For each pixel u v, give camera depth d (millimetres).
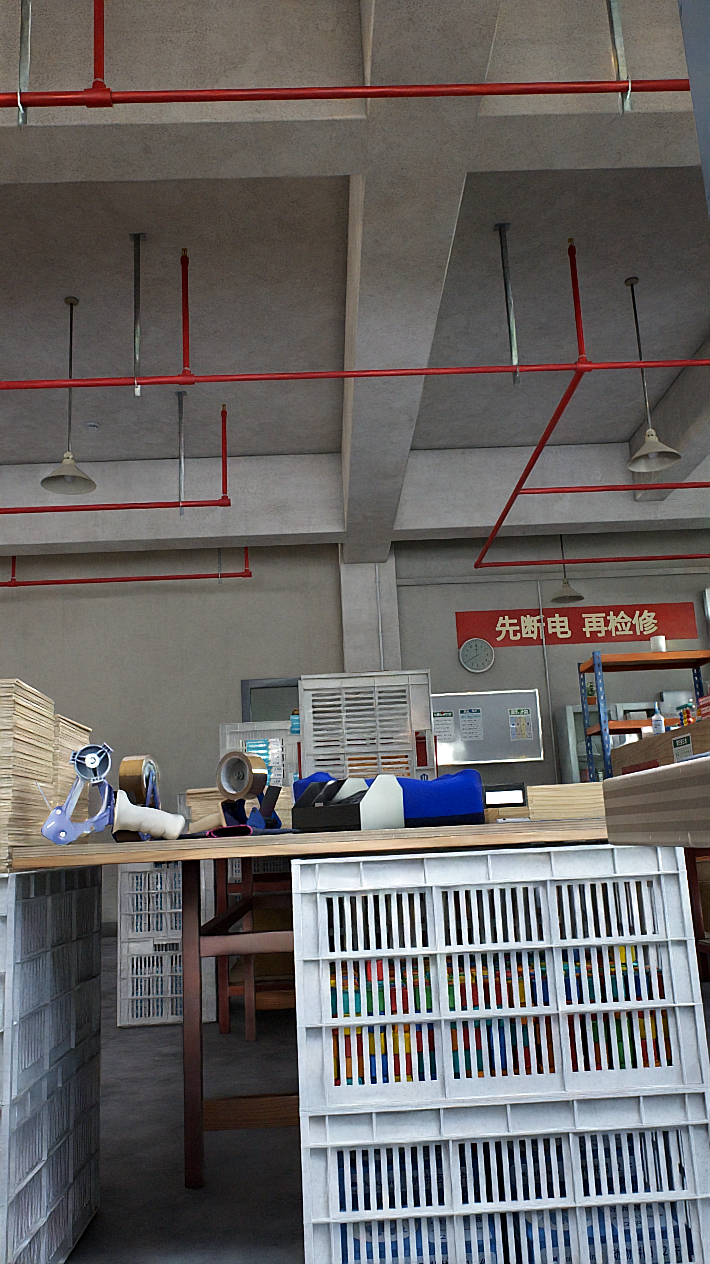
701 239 5239
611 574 9038
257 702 8739
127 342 6003
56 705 8673
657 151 3532
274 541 7874
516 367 4808
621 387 6961
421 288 4336
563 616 8975
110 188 4600
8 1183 1446
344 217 4902
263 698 8749
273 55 3338
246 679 8770
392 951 1403
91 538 7650
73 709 8669
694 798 193
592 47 3380
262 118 3286
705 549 9159
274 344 6116
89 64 3310
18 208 4709
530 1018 1388
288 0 3389
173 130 3308
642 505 7834
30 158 3407
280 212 4838
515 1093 1366
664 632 8968
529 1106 1362
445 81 3151
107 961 6458
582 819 1532
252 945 2201
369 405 5482
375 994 1390
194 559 9004
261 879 4988
